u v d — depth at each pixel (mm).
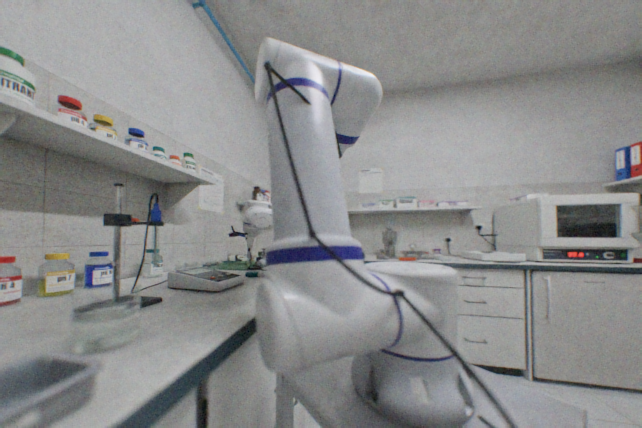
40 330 331
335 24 1373
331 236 307
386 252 1705
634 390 1162
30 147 549
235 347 325
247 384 412
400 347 331
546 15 1313
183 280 593
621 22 1354
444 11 1292
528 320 1239
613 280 1153
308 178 332
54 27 593
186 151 1050
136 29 814
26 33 543
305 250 288
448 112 1896
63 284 529
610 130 1658
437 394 312
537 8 1274
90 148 570
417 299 320
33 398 150
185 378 230
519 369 1276
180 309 431
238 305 458
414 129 1950
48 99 581
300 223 314
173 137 978
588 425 942
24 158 539
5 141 510
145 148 697
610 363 1147
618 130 1648
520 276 1246
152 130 876
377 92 477
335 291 275
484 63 1674
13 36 522
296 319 248
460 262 1317
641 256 1599
